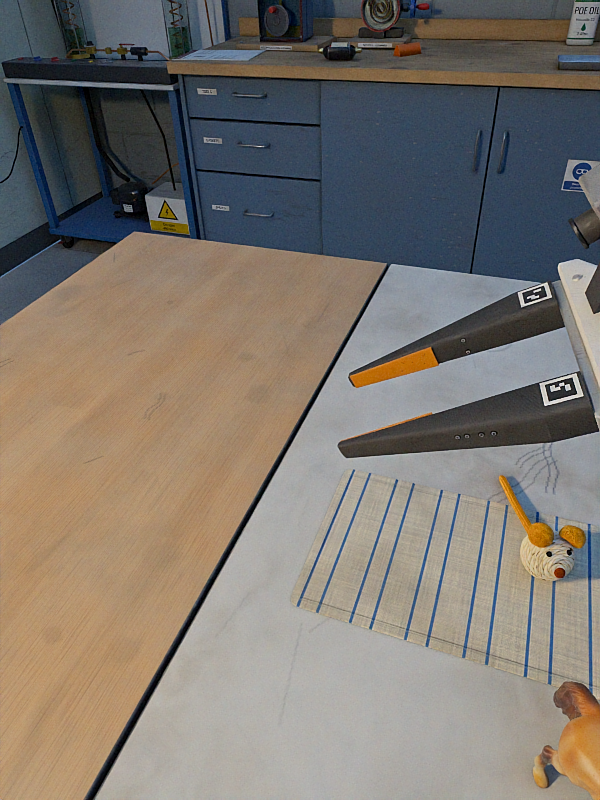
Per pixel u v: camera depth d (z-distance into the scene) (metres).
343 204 2.304
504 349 0.955
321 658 0.561
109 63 2.432
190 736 0.510
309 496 0.721
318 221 2.419
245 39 2.567
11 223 2.865
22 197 2.898
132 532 0.686
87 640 0.583
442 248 2.271
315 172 2.302
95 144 3.164
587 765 0.380
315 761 0.492
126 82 2.408
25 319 1.078
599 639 0.564
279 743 0.503
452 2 2.330
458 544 0.656
